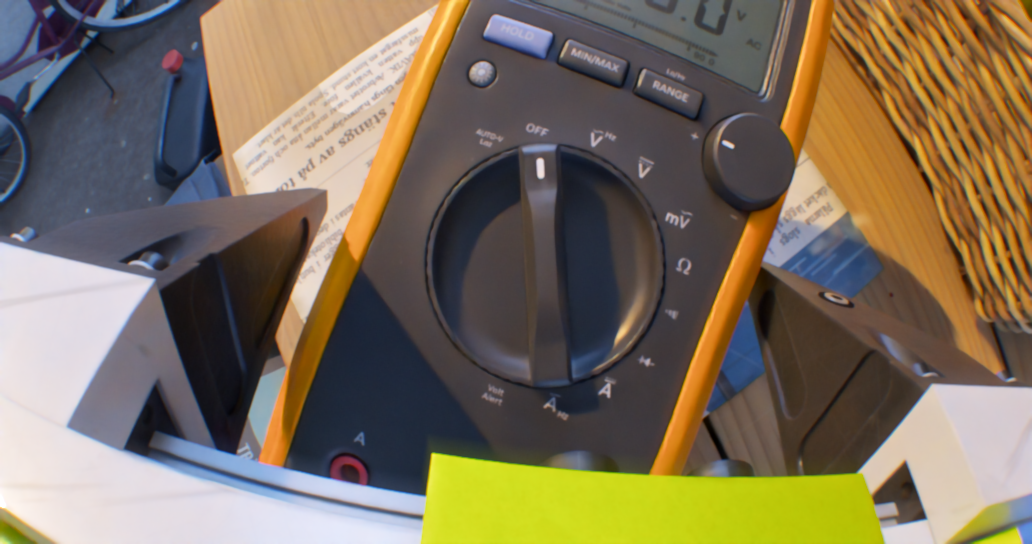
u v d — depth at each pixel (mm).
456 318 103
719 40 104
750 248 100
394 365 101
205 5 1425
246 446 1034
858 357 74
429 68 102
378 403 101
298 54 231
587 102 102
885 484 62
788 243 187
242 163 223
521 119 102
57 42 1137
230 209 83
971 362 72
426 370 101
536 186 96
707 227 101
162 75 1394
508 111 102
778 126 96
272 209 88
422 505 52
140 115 1377
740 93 101
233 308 70
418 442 101
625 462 100
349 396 101
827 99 195
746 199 96
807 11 101
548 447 100
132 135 1367
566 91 102
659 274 99
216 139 1119
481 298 104
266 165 221
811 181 190
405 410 101
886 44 162
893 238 181
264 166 221
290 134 222
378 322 102
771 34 103
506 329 104
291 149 221
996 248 137
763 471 174
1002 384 64
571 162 102
